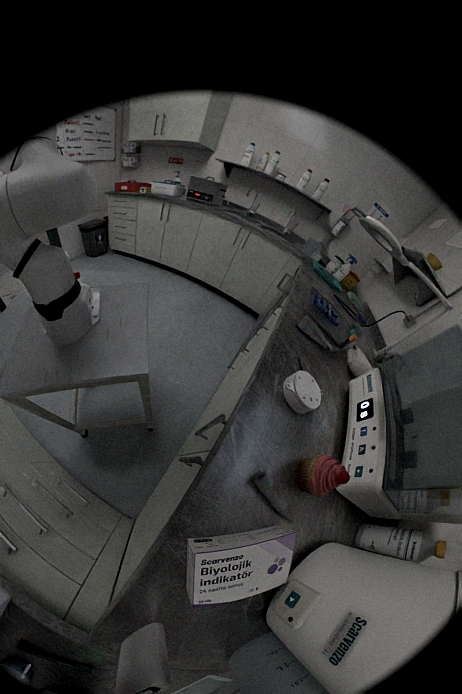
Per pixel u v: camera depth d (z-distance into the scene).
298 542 0.194
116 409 1.036
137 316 0.412
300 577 0.144
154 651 0.063
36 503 0.339
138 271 1.441
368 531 0.204
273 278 1.098
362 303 0.791
